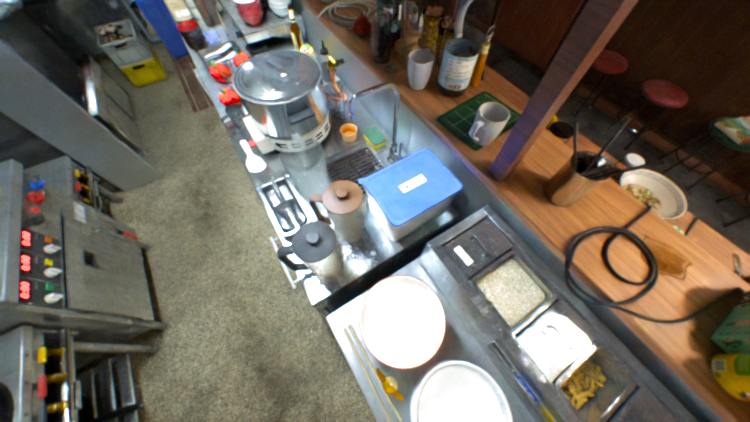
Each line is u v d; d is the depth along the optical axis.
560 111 2.420
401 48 0.967
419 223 0.877
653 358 0.569
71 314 0.981
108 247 1.306
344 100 1.226
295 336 1.464
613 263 0.607
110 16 2.480
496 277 0.707
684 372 0.504
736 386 0.468
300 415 1.291
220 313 1.517
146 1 2.310
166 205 1.868
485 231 0.744
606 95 2.346
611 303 0.560
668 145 2.145
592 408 0.576
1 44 1.141
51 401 0.916
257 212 1.850
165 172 2.012
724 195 1.979
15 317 0.849
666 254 0.619
